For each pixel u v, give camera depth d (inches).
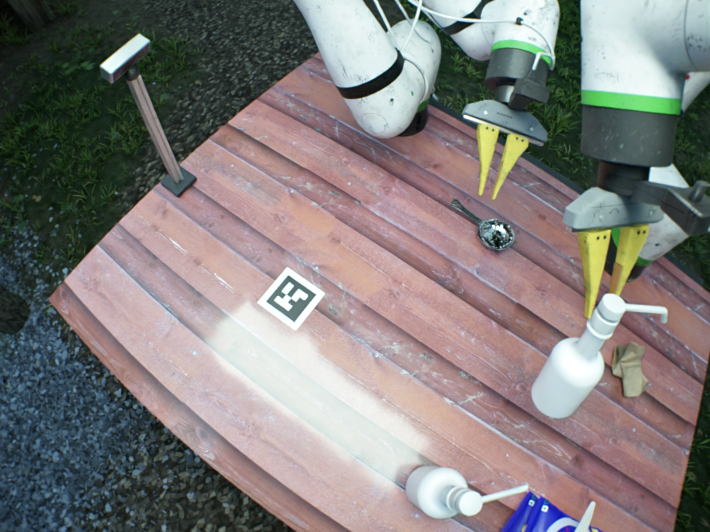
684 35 8.95
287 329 27.78
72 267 57.38
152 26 87.49
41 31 87.81
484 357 27.69
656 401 26.46
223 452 23.79
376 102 25.48
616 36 10.73
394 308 28.96
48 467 44.12
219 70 79.30
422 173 34.61
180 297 28.24
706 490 46.68
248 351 26.90
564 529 19.49
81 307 27.22
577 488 23.52
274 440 24.42
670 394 26.73
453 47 88.10
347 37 22.24
